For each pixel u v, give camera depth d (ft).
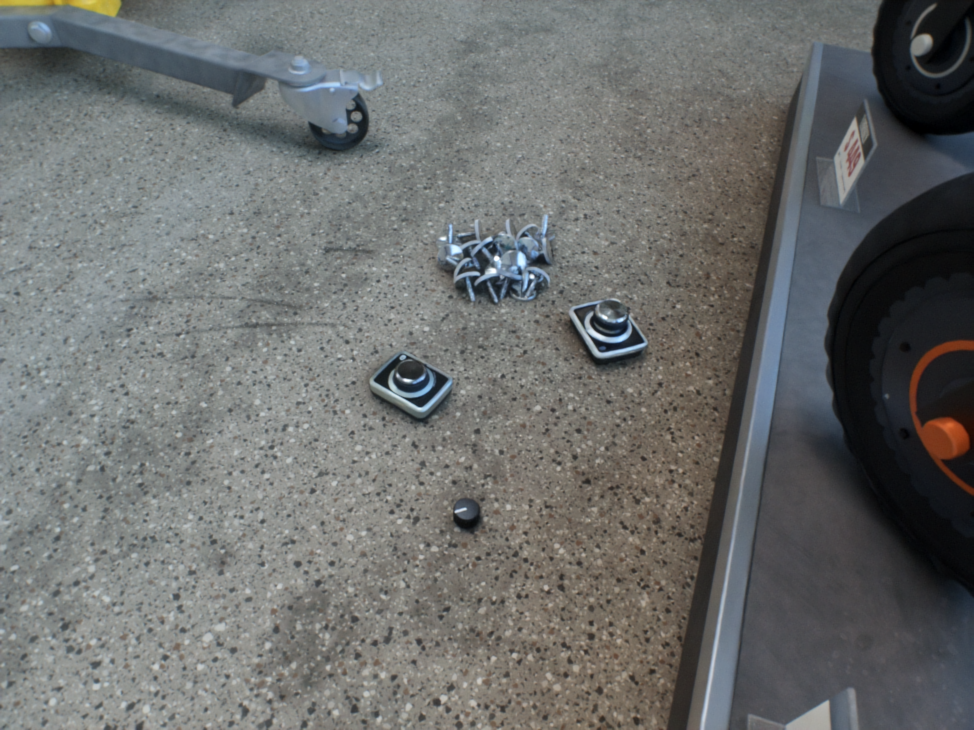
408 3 4.114
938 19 2.280
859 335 1.310
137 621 1.516
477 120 3.160
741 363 2.078
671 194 2.809
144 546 1.639
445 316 2.242
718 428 1.973
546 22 4.013
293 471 1.804
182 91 3.216
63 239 2.420
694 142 3.116
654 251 2.538
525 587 1.614
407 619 1.548
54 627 1.498
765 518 1.404
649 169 2.936
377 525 1.707
